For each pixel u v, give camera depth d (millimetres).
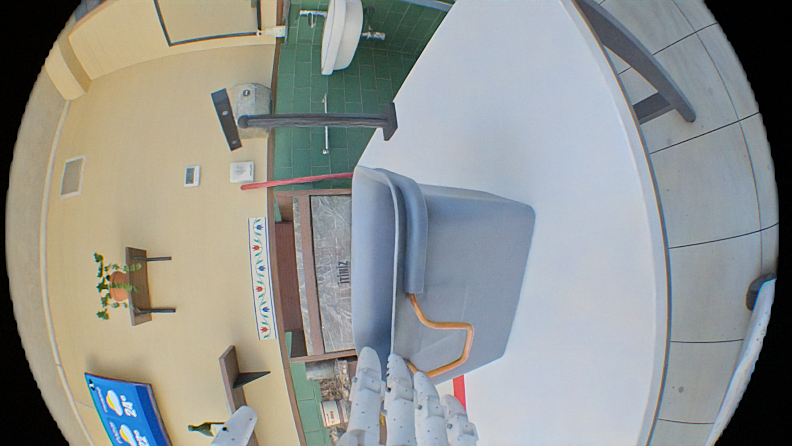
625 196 151
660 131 592
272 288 1312
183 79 1268
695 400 391
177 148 1234
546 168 219
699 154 465
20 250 455
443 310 215
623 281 154
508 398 269
